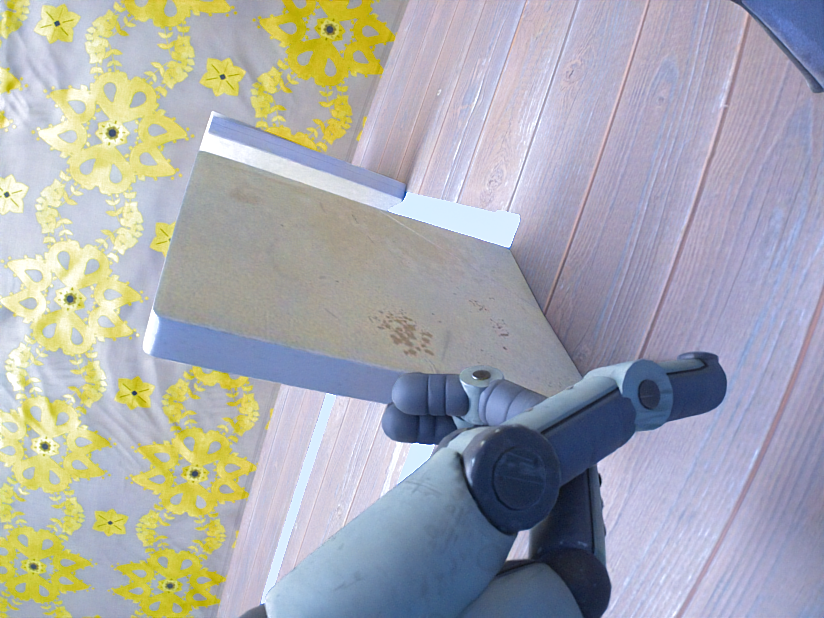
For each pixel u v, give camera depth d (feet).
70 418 2.387
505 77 1.445
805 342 0.598
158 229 2.343
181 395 2.572
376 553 0.291
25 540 2.423
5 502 2.342
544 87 1.260
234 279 0.694
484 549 0.304
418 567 0.285
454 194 1.547
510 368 0.843
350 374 0.690
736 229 0.725
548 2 1.332
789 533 0.552
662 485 0.735
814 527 0.527
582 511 0.374
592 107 1.082
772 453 0.602
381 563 0.286
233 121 1.637
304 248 0.840
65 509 2.474
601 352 0.911
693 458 0.702
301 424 2.290
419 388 0.570
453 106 1.704
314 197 1.004
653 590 0.694
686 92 0.859
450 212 1.539
